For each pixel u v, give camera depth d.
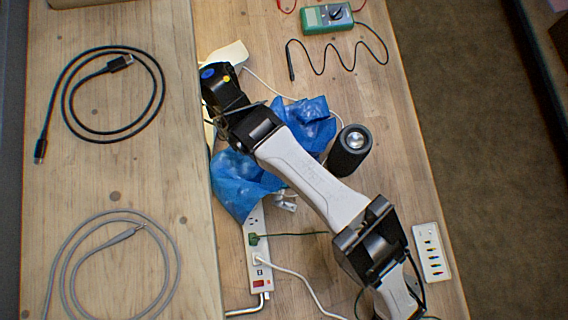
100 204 0.445
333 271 0.871
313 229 0.896
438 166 1.882
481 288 1.726
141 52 0.497
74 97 0.481
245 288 0.858
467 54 2.058
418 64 2.036
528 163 1.893
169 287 0.421
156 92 0.483
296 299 0.853
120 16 0.515
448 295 0.860
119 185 0.451
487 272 1.746
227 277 0.864
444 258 0.877
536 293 1.723
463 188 1.853
